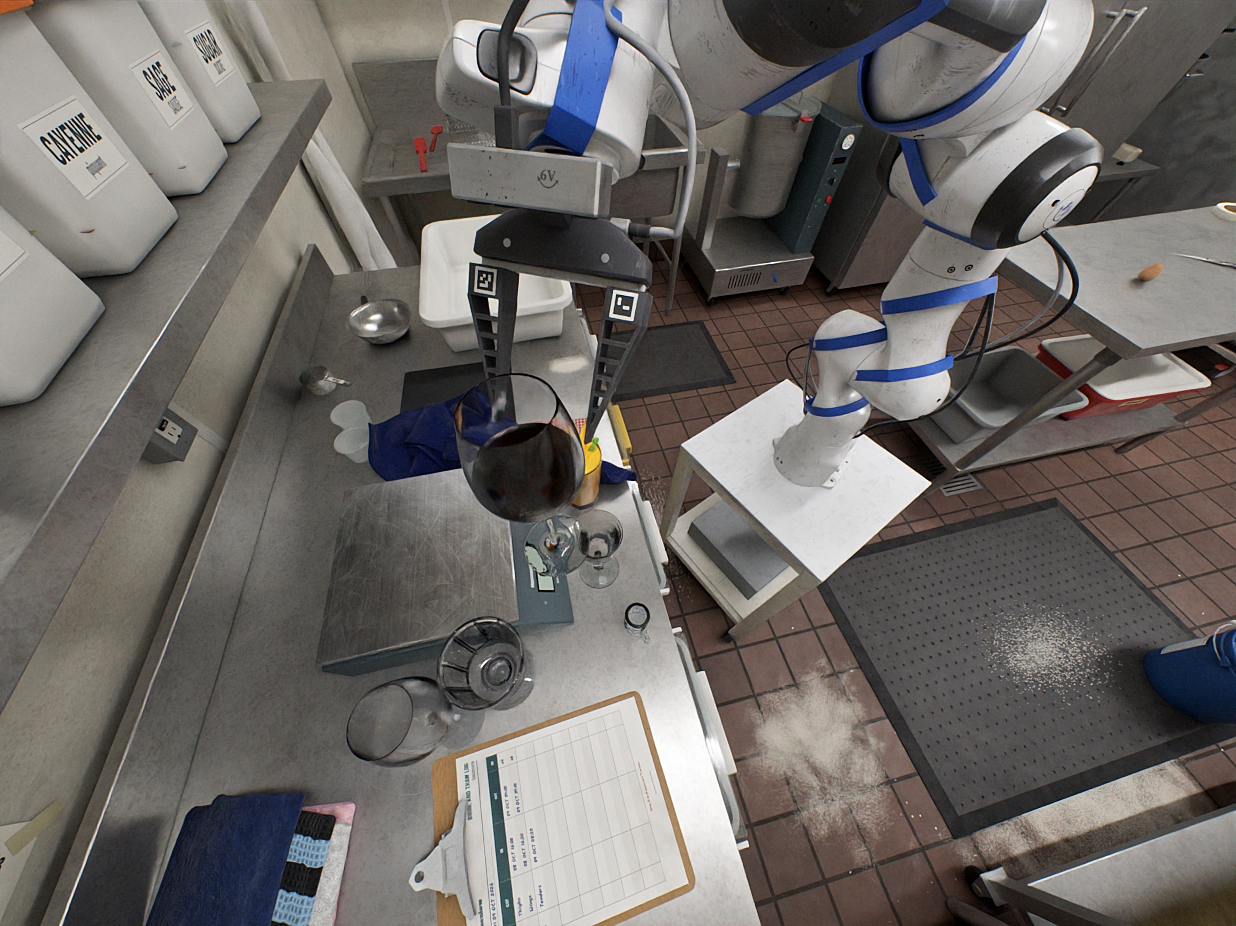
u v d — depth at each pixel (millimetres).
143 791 500
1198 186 2582
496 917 474
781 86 259
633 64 225
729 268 2361
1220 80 2436
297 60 1407
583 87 215
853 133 1956
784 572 1404
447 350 1057
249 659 638
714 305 2653
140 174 456
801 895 1110
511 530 666
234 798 506
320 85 847
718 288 2455
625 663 630
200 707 589
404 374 1006
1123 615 1513
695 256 2584
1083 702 1355
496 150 207
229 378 827
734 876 495
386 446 872
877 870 1137
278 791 545
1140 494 1819
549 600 632
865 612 1525
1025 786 1231
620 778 546
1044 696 1366
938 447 1669
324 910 456
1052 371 1663
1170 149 2663
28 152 351
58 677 480
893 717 1339
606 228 260
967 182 415
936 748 1286
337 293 1208
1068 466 1908
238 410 835
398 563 612
